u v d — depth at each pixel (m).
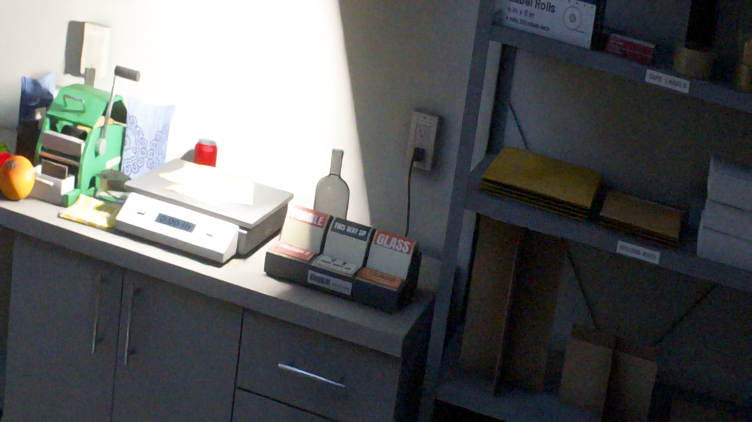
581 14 2.837
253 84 3.538
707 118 3.218
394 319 2.987
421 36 3.389
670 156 3.260
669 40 3.214
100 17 3.634
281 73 3.511
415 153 3.366
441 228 3.457
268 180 3.570
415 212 3.470
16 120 3.763
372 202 3.498
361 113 3.467
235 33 3.529
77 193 3.255
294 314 2.954
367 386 2.968
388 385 2.954
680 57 2.804
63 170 3.248
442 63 3.385
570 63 3.293
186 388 3.098
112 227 3.140
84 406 3.188
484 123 3.380
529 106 3.340
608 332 3.376
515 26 2.886
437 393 3.052
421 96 3.415
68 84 3.695
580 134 3.315
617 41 2.828
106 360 3.148
